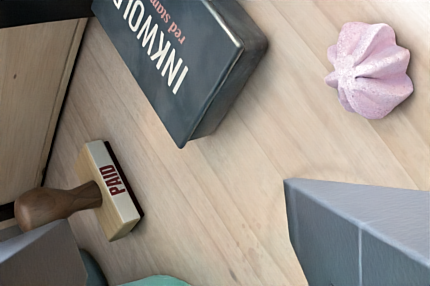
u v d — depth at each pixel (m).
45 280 0.060
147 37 0.237
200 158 0.264
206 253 0.281
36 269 0.058
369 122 0.181
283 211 0.227
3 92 0.323
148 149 0.301
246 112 0.229
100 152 0.327
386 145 0.178
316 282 0.062
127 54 0.255
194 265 0.294
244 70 0.212
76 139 0.376
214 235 0.271
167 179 0.293
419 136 0.166
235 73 0.210
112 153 0.334
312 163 0.207
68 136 0.387
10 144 0.375
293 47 0.199
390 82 0.162
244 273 0.260
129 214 0.316
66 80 0.351
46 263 0.061
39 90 0.343
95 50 0.322
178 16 0.216
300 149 0.210
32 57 0.312
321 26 0.186
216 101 0.222
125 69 0.299
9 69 0.308
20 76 0.320
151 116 0.290
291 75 0.204
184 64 0.221
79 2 0.287
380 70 0.156
